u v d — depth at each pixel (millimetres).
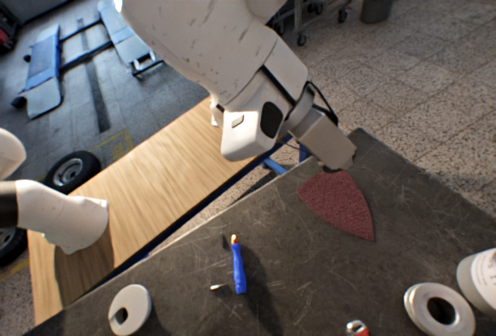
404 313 294
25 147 2441
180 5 155
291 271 354
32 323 1330
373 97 1607
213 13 161
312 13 2451
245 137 189
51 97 2850
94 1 5205
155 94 2361
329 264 346
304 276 346
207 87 211
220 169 678
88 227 624
